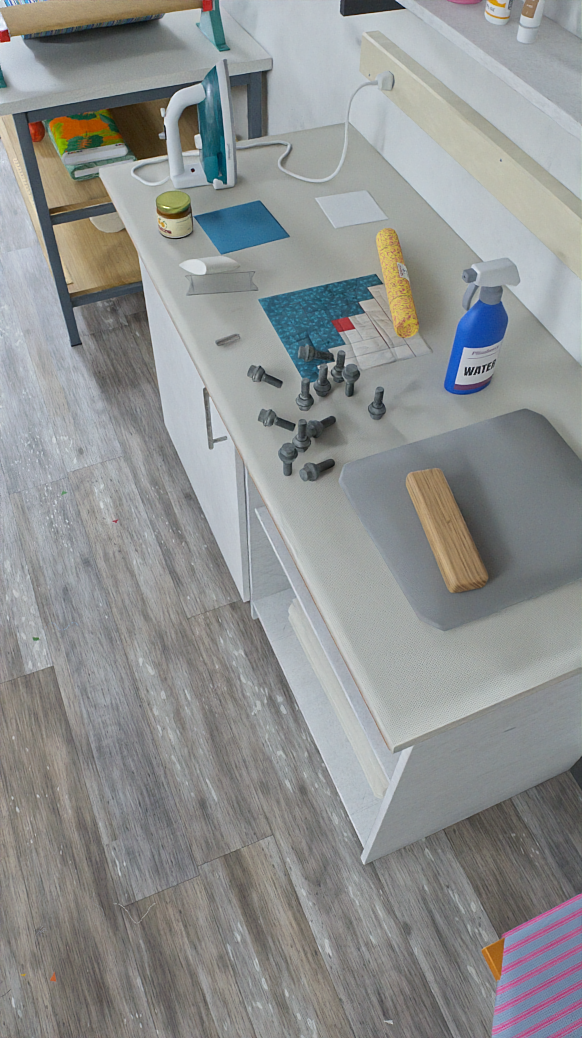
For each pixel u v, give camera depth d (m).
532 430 1.216
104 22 2.147
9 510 2.238
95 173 2.390
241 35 2.235
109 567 2.129
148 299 1.919
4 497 2.266
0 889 1.629
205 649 1.987
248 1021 1.496
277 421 1.209
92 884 1.642
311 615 1.509
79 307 2.795
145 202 1.604
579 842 1.717
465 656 0.992
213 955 1.566
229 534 1.859
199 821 1.729
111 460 2.360
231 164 1.593
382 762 1.337
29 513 2.233
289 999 1.521
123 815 1.732
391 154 1.715
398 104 1.546
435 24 1.133
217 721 1.872
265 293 1.427
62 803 1.744
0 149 3.475
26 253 2.990
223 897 1.634
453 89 1.425
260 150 1.744
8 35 1.922
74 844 1.691
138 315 2.774
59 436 2.415
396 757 1.343
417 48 1.488
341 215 1.588
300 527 1.109
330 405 1.257
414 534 1.089
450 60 1.404
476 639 1.007
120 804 1.747
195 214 1.580
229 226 1.555
